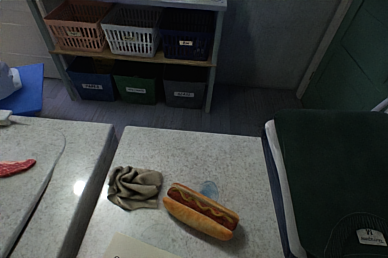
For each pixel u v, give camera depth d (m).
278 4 1.729
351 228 0.376
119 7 1.774
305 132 0.480
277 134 0.504
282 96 2.223
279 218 0.448
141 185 0.461
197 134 0.601
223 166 0.536
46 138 0.559
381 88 1.253
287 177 0.419
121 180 0.464
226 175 0.520
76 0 1.765
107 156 0.584
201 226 0.406
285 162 0.439
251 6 1.753
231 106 2.085
